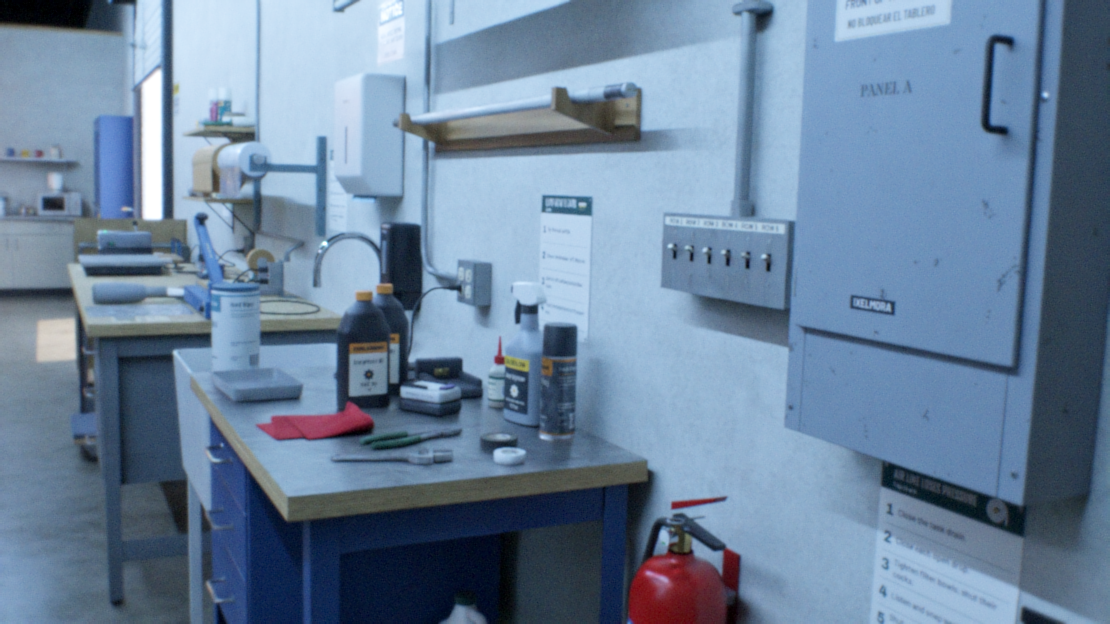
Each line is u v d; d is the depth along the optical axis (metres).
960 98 1.021
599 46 1.902
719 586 1.500
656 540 1.586
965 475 1.040
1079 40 0.938
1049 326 0.964
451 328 2.614
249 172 3.627
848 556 1.346
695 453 1.658
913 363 1.100
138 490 4.445
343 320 2.057
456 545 2.193
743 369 1.540
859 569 1.328
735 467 1.563
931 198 1.060
